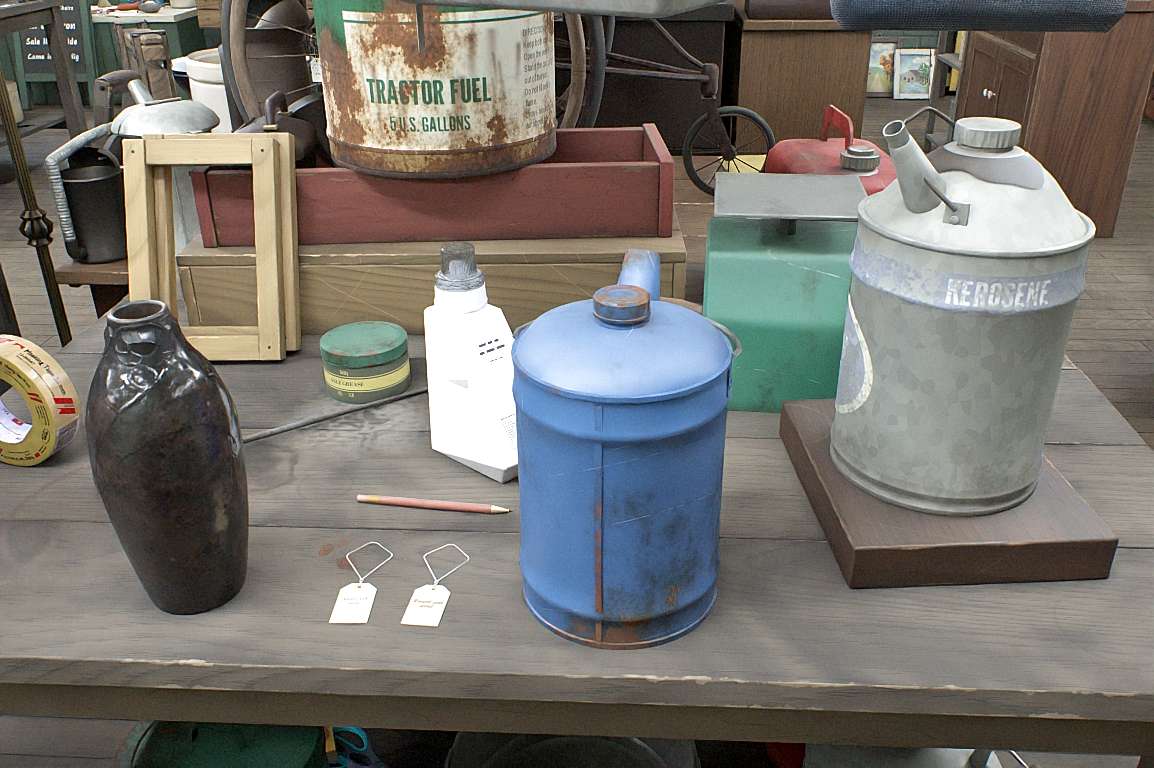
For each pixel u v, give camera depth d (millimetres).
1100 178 3927
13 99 5064
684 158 1908
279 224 1210
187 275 1261
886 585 825
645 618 750
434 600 816
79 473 999
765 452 1024
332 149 1279
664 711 823
